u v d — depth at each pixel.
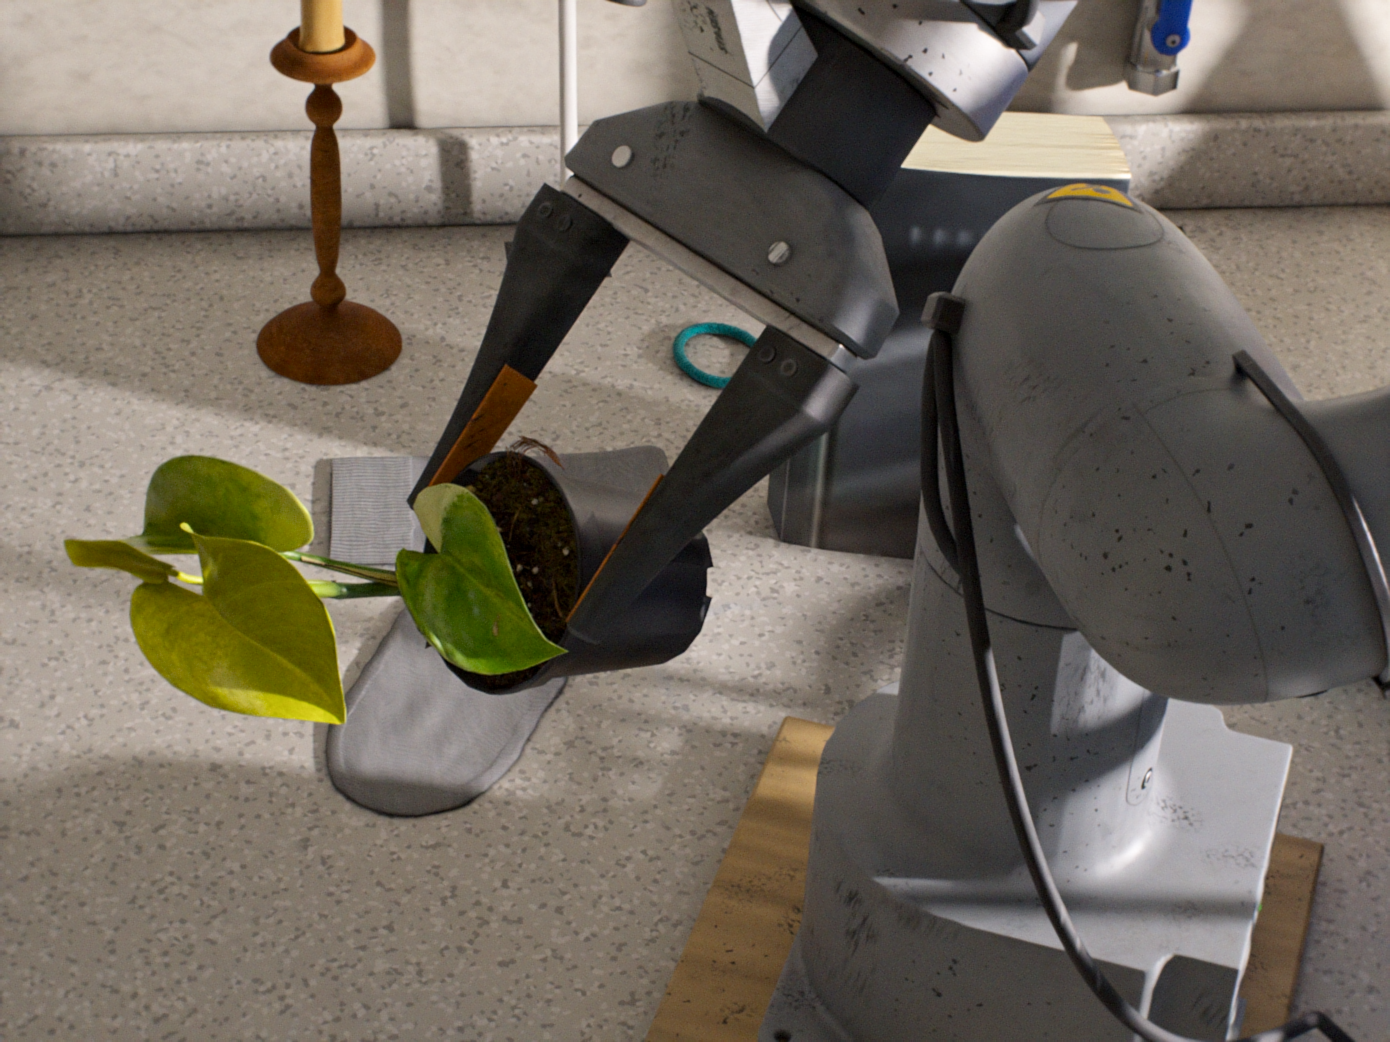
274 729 1.099
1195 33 1.364
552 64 1.334
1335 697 1.143
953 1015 0.939
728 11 0.709
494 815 1.070
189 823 1.059
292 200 1.344
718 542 1.197
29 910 1.023
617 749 1.100
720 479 0.732
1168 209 1.406
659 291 1.332
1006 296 0.830
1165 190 1.397
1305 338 1.329
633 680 1.130
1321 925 1.049
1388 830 1.088
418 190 1.349
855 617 1.165
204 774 1.079
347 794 1.072
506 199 1.357
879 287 0.731
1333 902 1.058
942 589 0.887
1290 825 1.087
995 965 0.922
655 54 1.337
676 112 0.764
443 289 1.324
